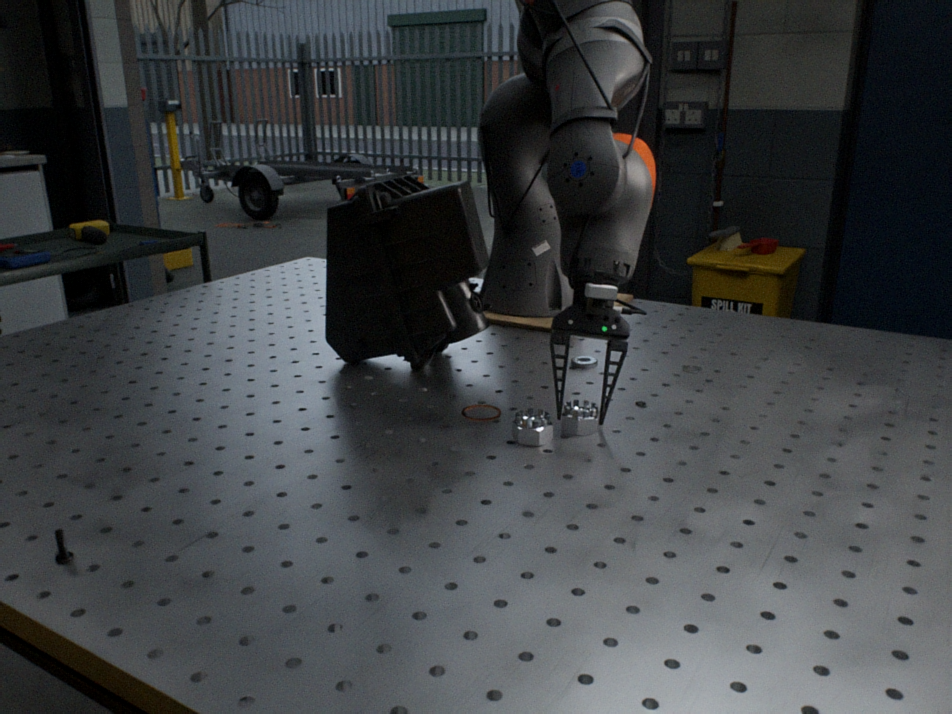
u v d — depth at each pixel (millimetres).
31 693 1324
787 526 812
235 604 696
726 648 635
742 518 828
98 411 1121
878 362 1294
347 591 713
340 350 1301
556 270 1523
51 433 1049
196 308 1652
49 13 4175
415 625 667
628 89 1050
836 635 653
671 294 2944
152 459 973
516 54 9325
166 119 9087
